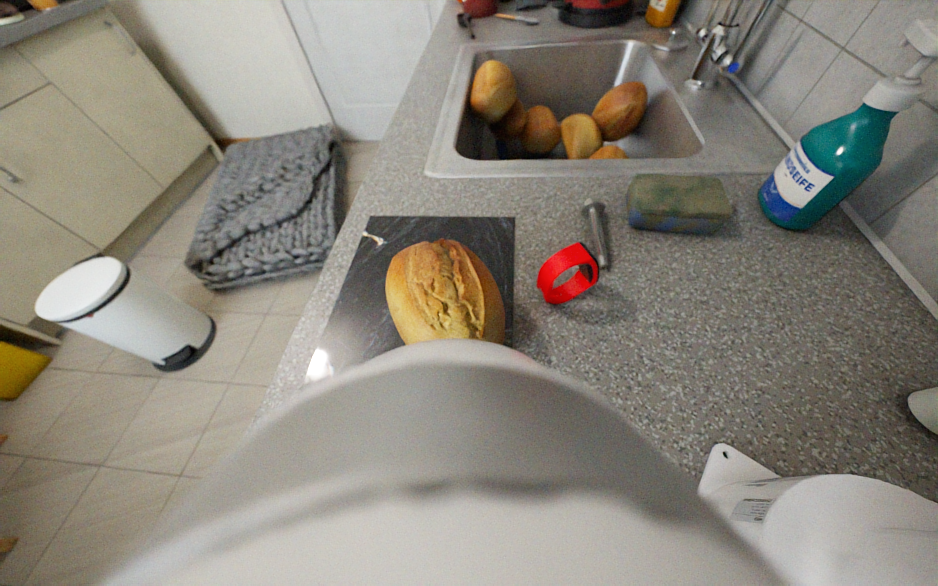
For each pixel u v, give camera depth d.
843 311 0.286
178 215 1.943
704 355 0.273
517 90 0.772
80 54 1.468
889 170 0.317
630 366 0.273
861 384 0.250
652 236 0.356
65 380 1.341
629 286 0.320
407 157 0.487
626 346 0.284
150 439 1.169
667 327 0.291
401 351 0.083
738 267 0.323
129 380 1.317
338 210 1.734
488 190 0.426
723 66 0.463
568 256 0.268
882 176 0.322
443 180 0.446
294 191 1.674
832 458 0.224
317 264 1.505
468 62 0.673
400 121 0.554
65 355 1.414
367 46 1.777
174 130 1.890
